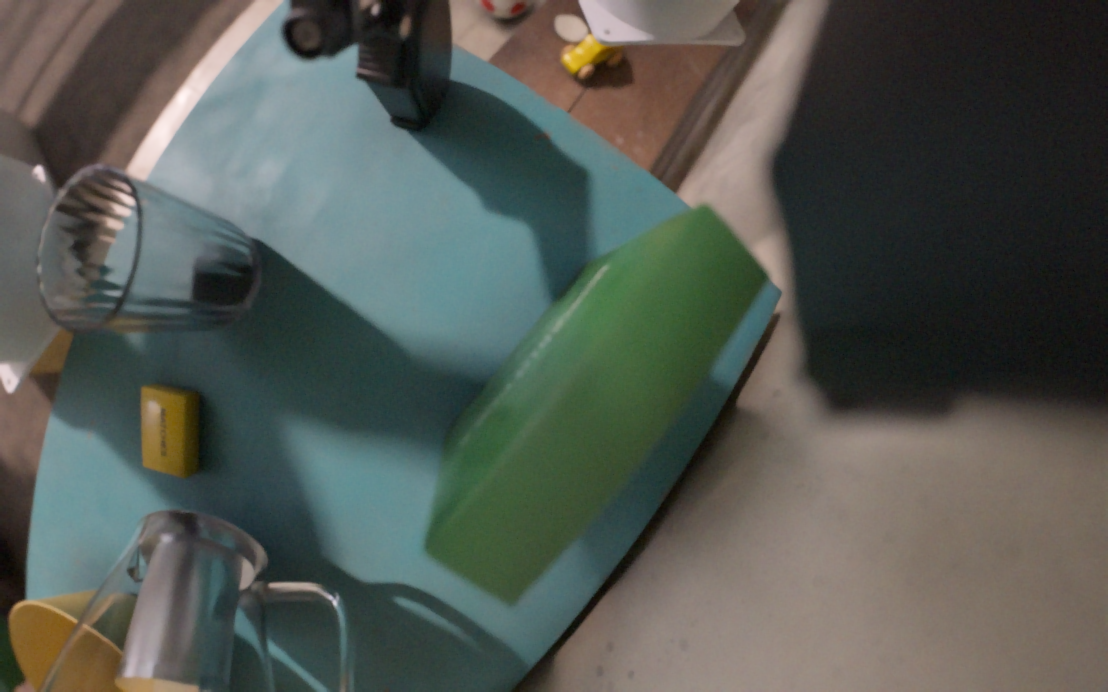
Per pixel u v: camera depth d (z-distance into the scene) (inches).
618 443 3.87
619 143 25.09
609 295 4.59
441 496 4.62
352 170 7.87
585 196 8.65
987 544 3.12
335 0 3.40
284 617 8.15
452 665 8.87
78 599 5.54
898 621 3.72
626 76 24.88
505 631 9.01
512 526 3.76
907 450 5.18
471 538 3.71
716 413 9.45
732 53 41.04
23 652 4.48
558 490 3.81
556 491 3.80
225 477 7.80
